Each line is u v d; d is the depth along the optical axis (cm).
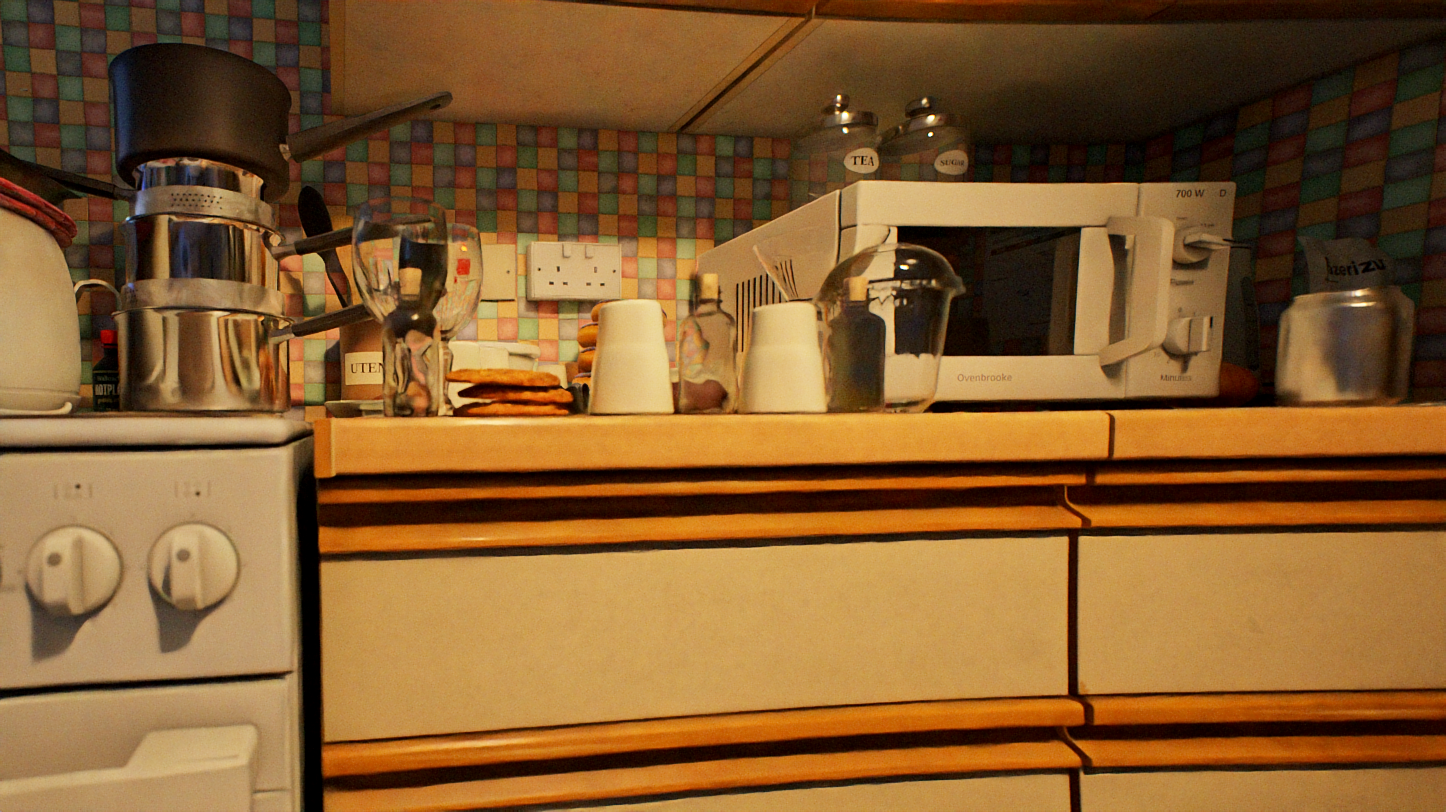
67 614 32.4
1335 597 52.7
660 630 45.7
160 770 30.9
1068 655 50.9
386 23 75.7
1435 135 89.8
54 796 29.6
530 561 44.3
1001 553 49.1
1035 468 48.2
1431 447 50.7
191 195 68.6
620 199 104.3
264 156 71.5
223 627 35.2
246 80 69.5
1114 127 109.0
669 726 45.4
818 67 86.5
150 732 34.8
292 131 97.1
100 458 34.0
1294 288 99.9
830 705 48.5
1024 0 76.6
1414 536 53.3
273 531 35.3
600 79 88.4
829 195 75.4
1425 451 50.7
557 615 44.7
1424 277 90.2
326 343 98.9
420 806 43.2
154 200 69.0
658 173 105.0
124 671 34.6
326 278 98.6
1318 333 68.5
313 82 97.3
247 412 67.5
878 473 46.6
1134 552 50.5
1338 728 54.1
